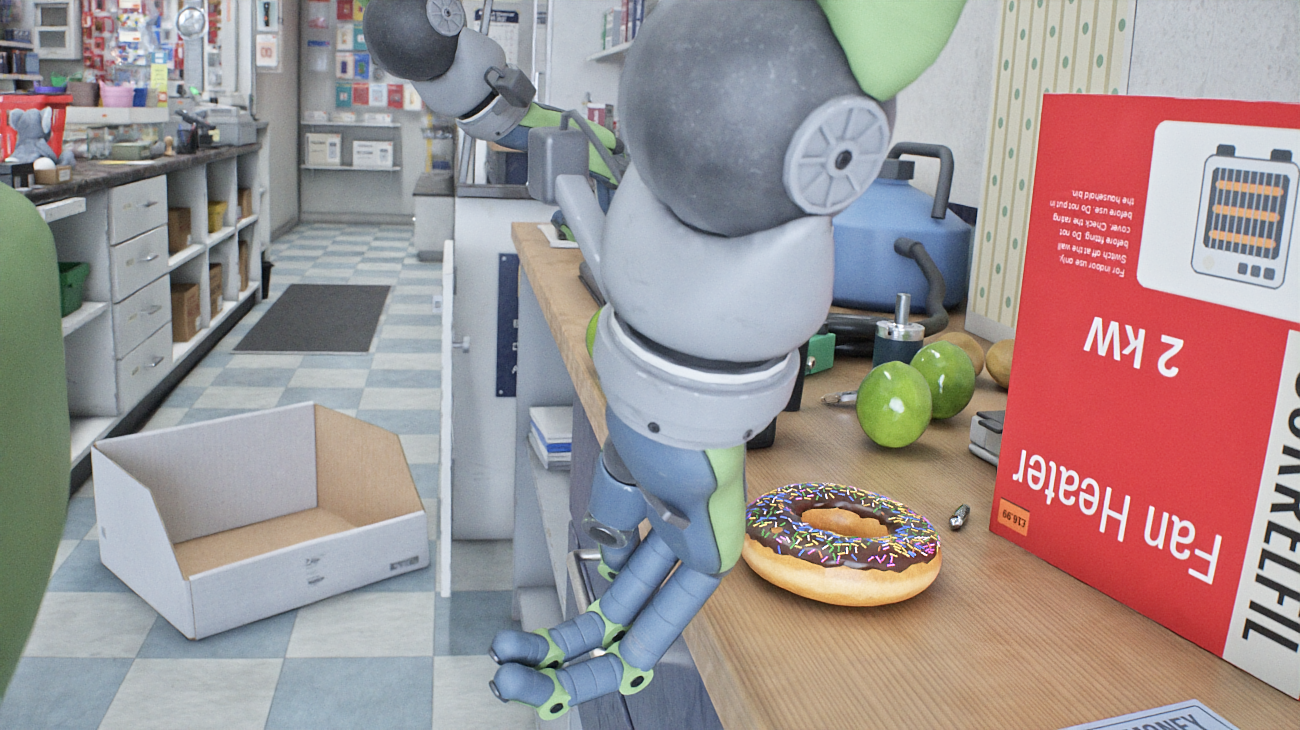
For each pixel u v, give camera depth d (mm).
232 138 4900
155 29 8775
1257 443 442
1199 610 472
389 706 1927
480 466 2670
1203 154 461
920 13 255
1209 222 460
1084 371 536
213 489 2604
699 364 313
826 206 276
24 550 188
